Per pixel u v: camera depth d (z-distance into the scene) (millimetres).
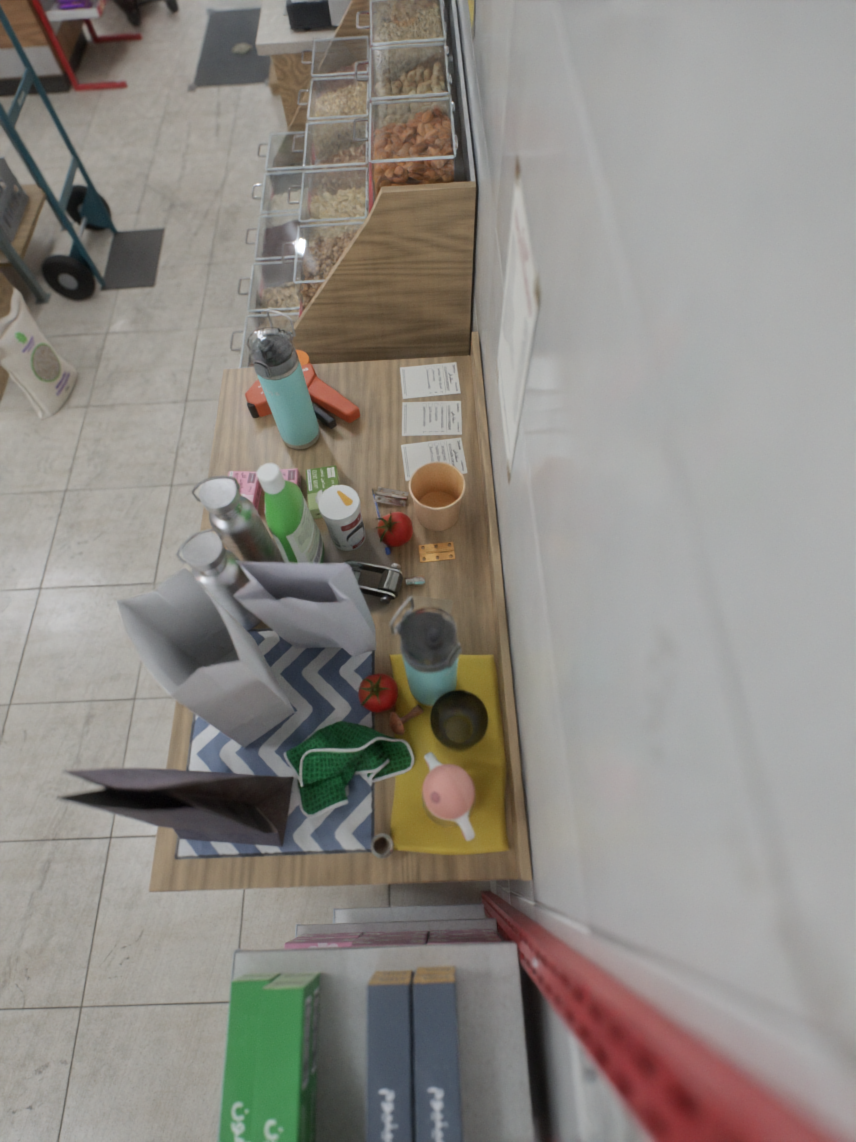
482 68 934
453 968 730
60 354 2475
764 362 197
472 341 1176
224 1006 1497
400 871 838
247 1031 689
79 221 2744
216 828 738
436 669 750
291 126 1903
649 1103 268
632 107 304
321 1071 711
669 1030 280
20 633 1950
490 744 904
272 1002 658
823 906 179
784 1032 203
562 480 504
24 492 2188
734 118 208
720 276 223
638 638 333
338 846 854
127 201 2889
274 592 818
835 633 168
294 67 1809
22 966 1551
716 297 227
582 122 396
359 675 960
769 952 211
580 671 471
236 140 3066
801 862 189
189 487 2167
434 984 659
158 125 3151
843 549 163
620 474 351
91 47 3522
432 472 1044
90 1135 1401
